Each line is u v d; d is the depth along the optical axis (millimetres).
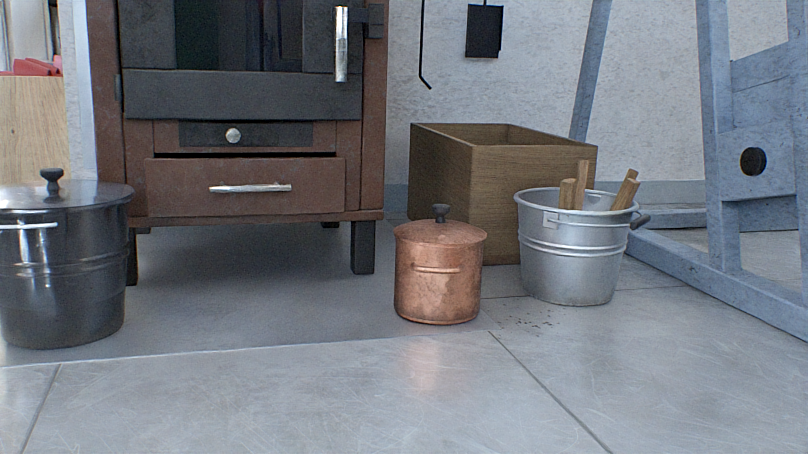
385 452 759
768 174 1169
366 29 1202
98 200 955
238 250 1476
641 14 1960
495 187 1397
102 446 752
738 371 988
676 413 864
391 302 1204
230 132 1166
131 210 1187
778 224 1204
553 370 971
